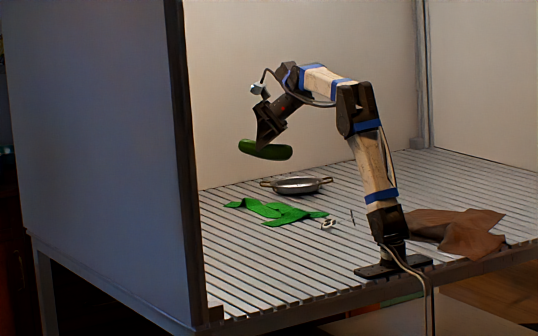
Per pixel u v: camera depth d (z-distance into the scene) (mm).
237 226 3683
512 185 3918
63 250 3555
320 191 4003
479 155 4291
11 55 3654
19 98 3656
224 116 4110
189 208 2857
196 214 2858
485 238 3348
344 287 3103
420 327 4288
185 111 2802
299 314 3054
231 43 4077
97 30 3070
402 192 3926
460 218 3558
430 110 4465
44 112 3492
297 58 4208
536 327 4819
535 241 3381
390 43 4382
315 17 4215
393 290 3183
